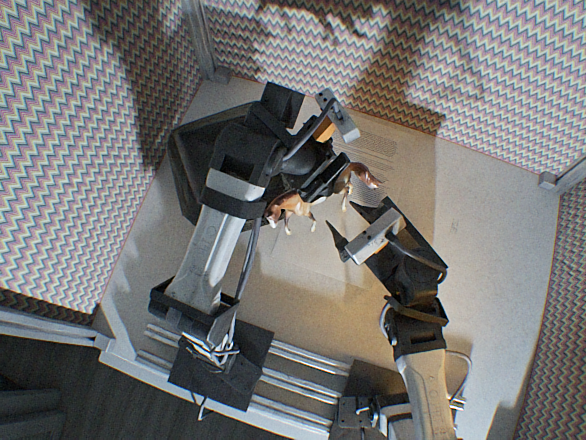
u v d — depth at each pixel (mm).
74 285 888
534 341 1011
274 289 1052
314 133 644
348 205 1118
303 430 953
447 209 1118
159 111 1040
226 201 523
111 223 983
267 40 1039
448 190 1135
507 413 956
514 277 1063
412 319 633
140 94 919
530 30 718
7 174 584
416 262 599
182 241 1086
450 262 1075
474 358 1001
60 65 623
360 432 916
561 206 1111
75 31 624
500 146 1108
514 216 1115
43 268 754
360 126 1189
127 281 1052
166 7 878
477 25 766
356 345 1012
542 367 940
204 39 1049
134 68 854
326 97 632
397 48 917
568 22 657
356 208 765
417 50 899
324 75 1102
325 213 1111
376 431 917
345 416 919
